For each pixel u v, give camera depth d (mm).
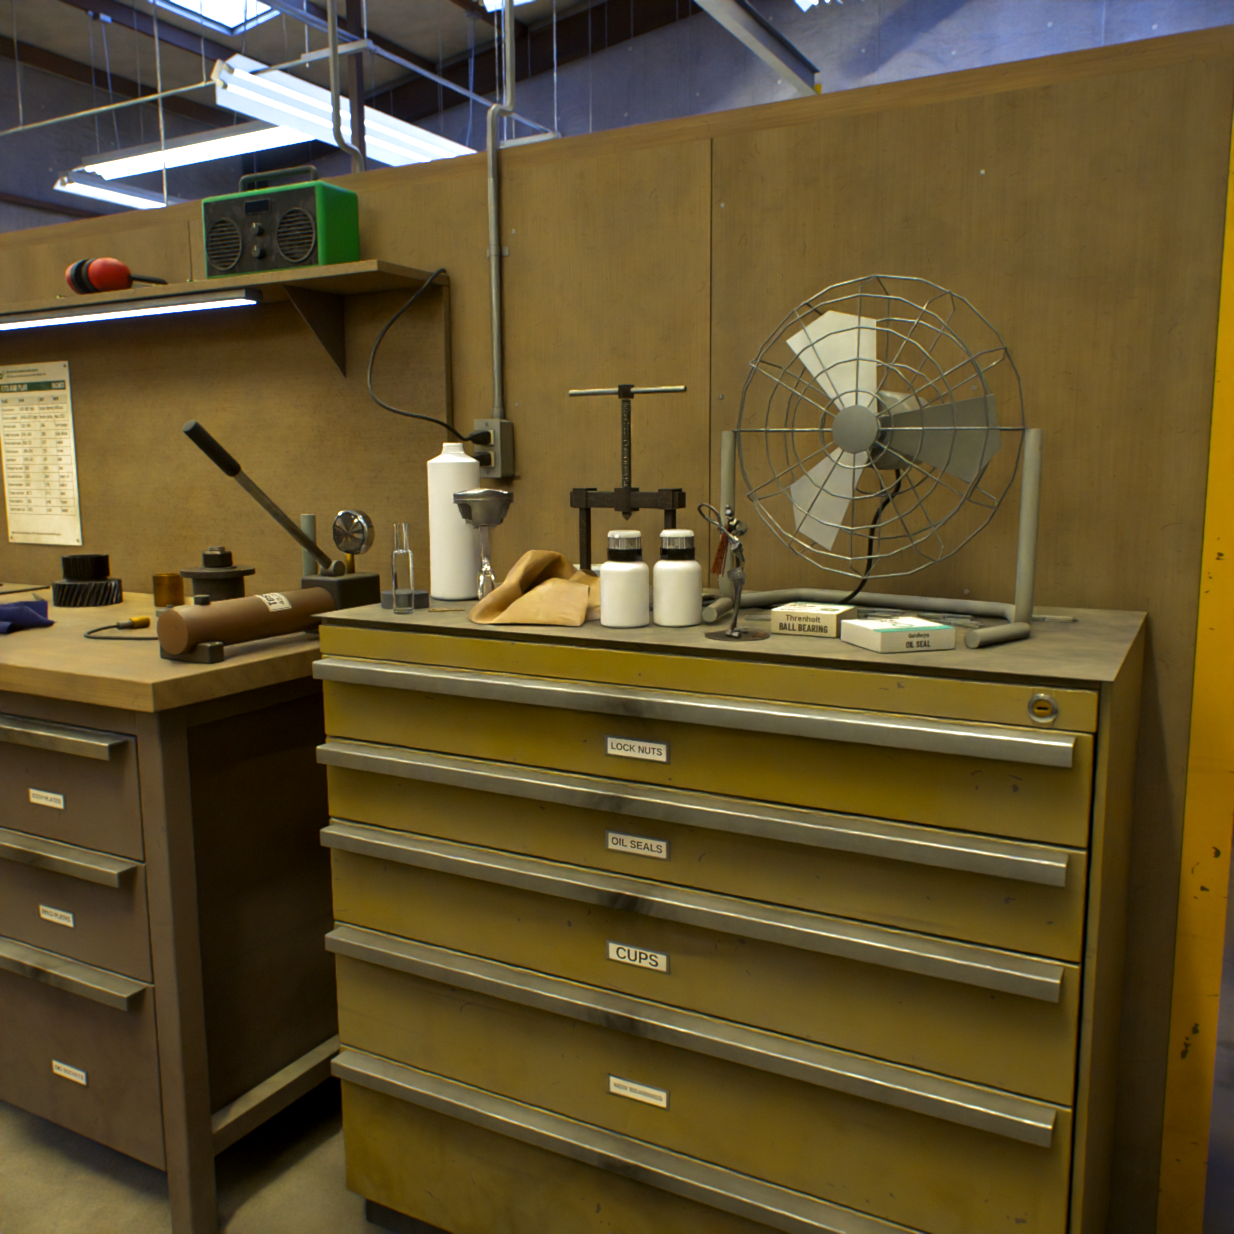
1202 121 1450
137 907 1645
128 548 2548
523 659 1409
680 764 1319
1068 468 1582
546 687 1358
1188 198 1469
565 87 10677
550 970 1452
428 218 2058
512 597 1491
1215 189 1453
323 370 2198
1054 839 1122
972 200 1598
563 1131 1449
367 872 1588
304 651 1754
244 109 6418
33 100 10379
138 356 2450
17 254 2640
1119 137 1499
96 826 1668
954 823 1169
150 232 2415
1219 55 1432
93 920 1701
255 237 2045
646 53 10243
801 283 1735
